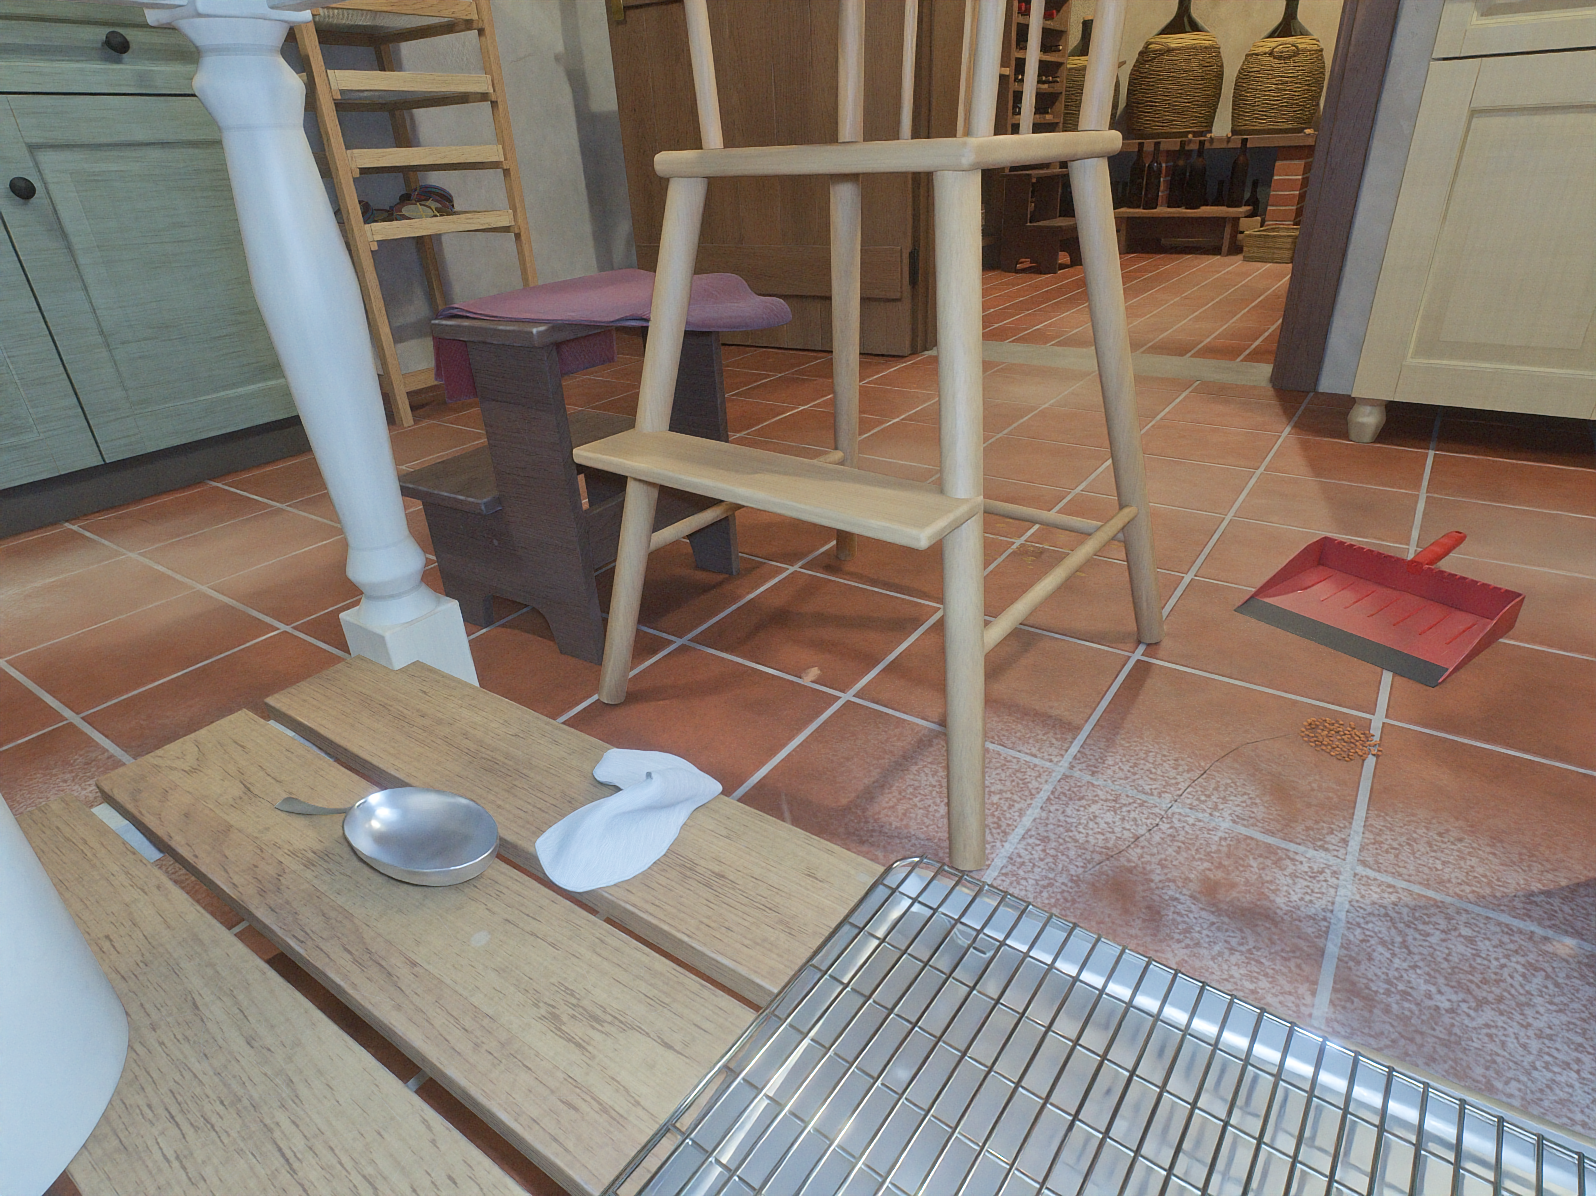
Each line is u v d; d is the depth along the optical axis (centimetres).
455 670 79.5
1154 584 106.3
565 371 117.3
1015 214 404.9
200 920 50.5
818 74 238.6
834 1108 38.9
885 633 115.9
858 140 98.4
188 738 66.8
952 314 67.3
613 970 46.2
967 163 63.7
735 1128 36.3
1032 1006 43.1
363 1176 37.3
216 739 66.6
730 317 99.1
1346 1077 38.8
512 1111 39.6
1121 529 97.6
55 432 160.0
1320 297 201.3
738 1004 44.0
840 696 103.5
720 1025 43.0
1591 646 105.9
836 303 109.3
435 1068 42.2
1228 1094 38.7
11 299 151.1
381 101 233.8
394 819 55.5
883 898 48.4
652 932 49.5
